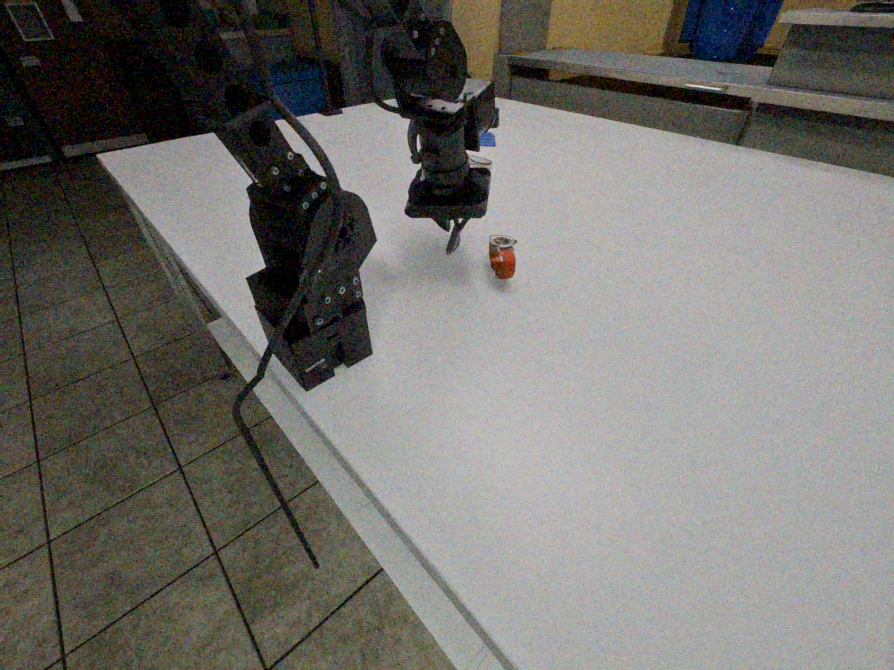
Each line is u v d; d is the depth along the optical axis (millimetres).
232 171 930
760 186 844
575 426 388
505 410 403
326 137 1136
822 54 1037
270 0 2854
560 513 324
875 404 406
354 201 372
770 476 347
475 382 431
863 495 334
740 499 332
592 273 593
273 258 409
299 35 2767
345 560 1046
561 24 1890
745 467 354
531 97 1695
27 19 3001
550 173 909
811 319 509
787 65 1092
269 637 923
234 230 704
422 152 504
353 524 889
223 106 274
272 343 352
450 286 569
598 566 294
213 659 893
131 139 3591
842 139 1073
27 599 983
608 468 354
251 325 506
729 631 264
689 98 3155
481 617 271
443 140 488
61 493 1188
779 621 268
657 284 570
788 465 355
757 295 549
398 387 427
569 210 759
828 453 364
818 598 278
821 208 760
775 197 800
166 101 4172
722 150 1028
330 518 1128
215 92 267
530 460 360
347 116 1319
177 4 252
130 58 3849
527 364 451
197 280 594
